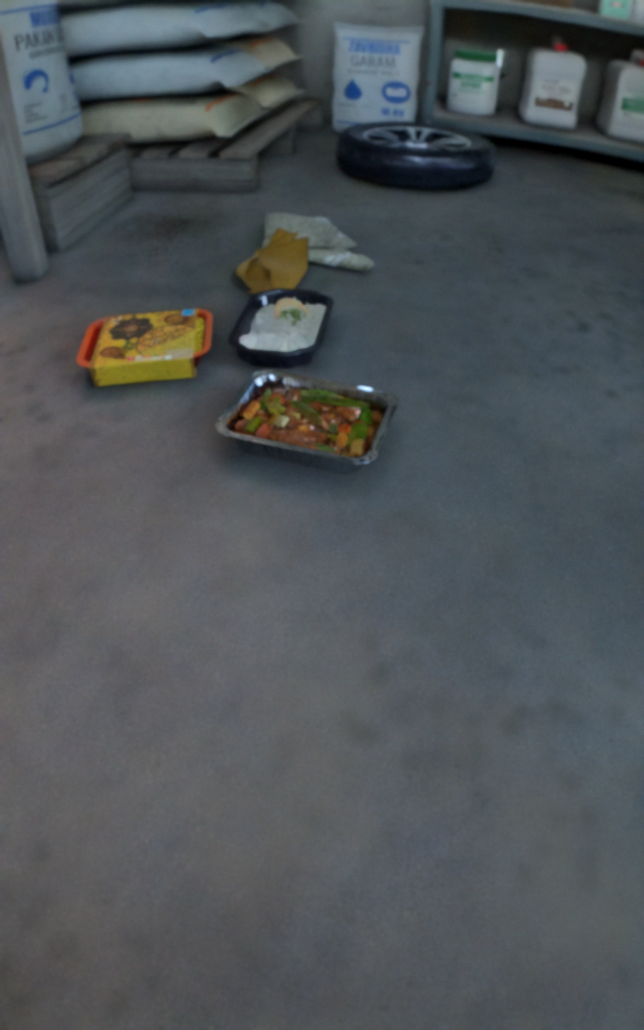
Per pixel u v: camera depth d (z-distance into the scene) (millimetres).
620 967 391
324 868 459
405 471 791
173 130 1524
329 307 1018
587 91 1997
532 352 1009
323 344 1007
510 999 381
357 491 765
